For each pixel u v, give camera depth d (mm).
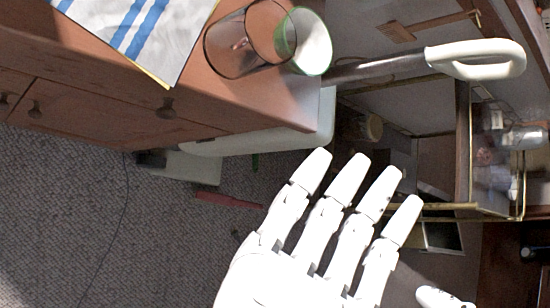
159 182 1301
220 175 1427
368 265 210
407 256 2390
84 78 517
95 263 1118
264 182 1620
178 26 481
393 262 213
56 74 504
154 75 457
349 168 220
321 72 589
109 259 1153
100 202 1151
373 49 1242
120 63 428
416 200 224
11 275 923
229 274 154
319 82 663
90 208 1127
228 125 714
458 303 170
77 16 388
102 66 433
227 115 650
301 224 1749
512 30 964
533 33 920
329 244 1871
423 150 2611
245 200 1547
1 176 935
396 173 226
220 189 1471
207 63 512
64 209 1067
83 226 1105
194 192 1393
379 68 657
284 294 137
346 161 1666
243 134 914
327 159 215
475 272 3331
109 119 752
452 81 1394
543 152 2826
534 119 1643
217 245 1442
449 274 2873
